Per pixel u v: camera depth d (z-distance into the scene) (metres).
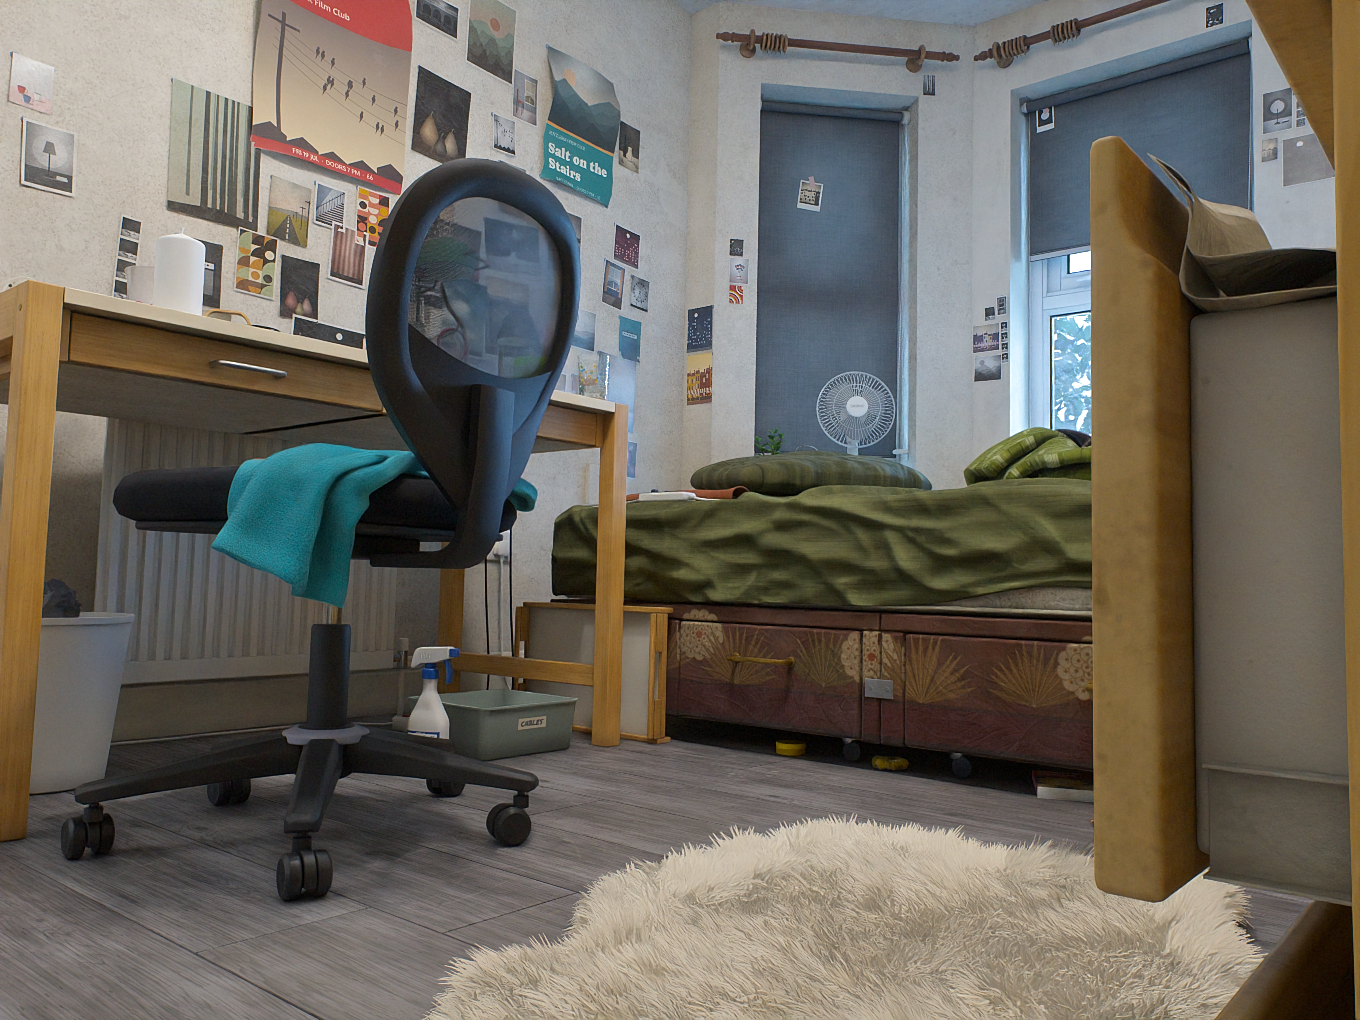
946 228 3.739
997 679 1.868
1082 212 3.619
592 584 2.523
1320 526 0.272
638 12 3.544
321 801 1.224
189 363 1.613
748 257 3.634
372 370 1.249
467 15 2.975
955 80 3.783
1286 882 0.270
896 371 3.800
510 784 1.422
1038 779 1.888
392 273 1.217
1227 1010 0.266
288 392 1.738
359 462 1.269
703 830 1.522
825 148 3.824
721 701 2.260
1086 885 1.126
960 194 3.755
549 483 3.164
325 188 2.606
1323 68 0.300
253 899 1.158
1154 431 0.272
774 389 3.734
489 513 1.371
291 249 2.535
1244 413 0.285
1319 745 0.268
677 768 2.015
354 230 2.666
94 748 1.731
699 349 3.630
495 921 1.102
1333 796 0.265
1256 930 1.134
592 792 1.772
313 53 2.581
